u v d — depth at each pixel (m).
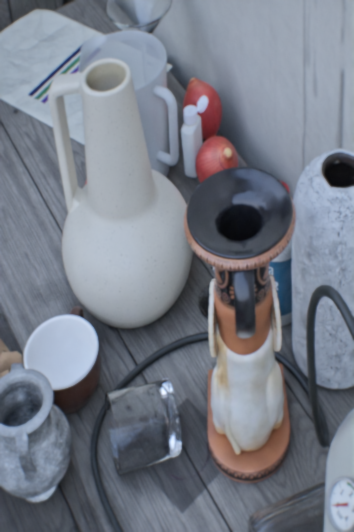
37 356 1.228
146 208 1.224
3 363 1.217
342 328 1.121
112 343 1.284
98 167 1.179
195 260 1.369
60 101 1.189
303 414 1.174
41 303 1.346
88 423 1.200
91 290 1.229
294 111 1.357
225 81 1.550
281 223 0.949
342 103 1.224
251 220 1.002
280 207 0.966
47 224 1.455
